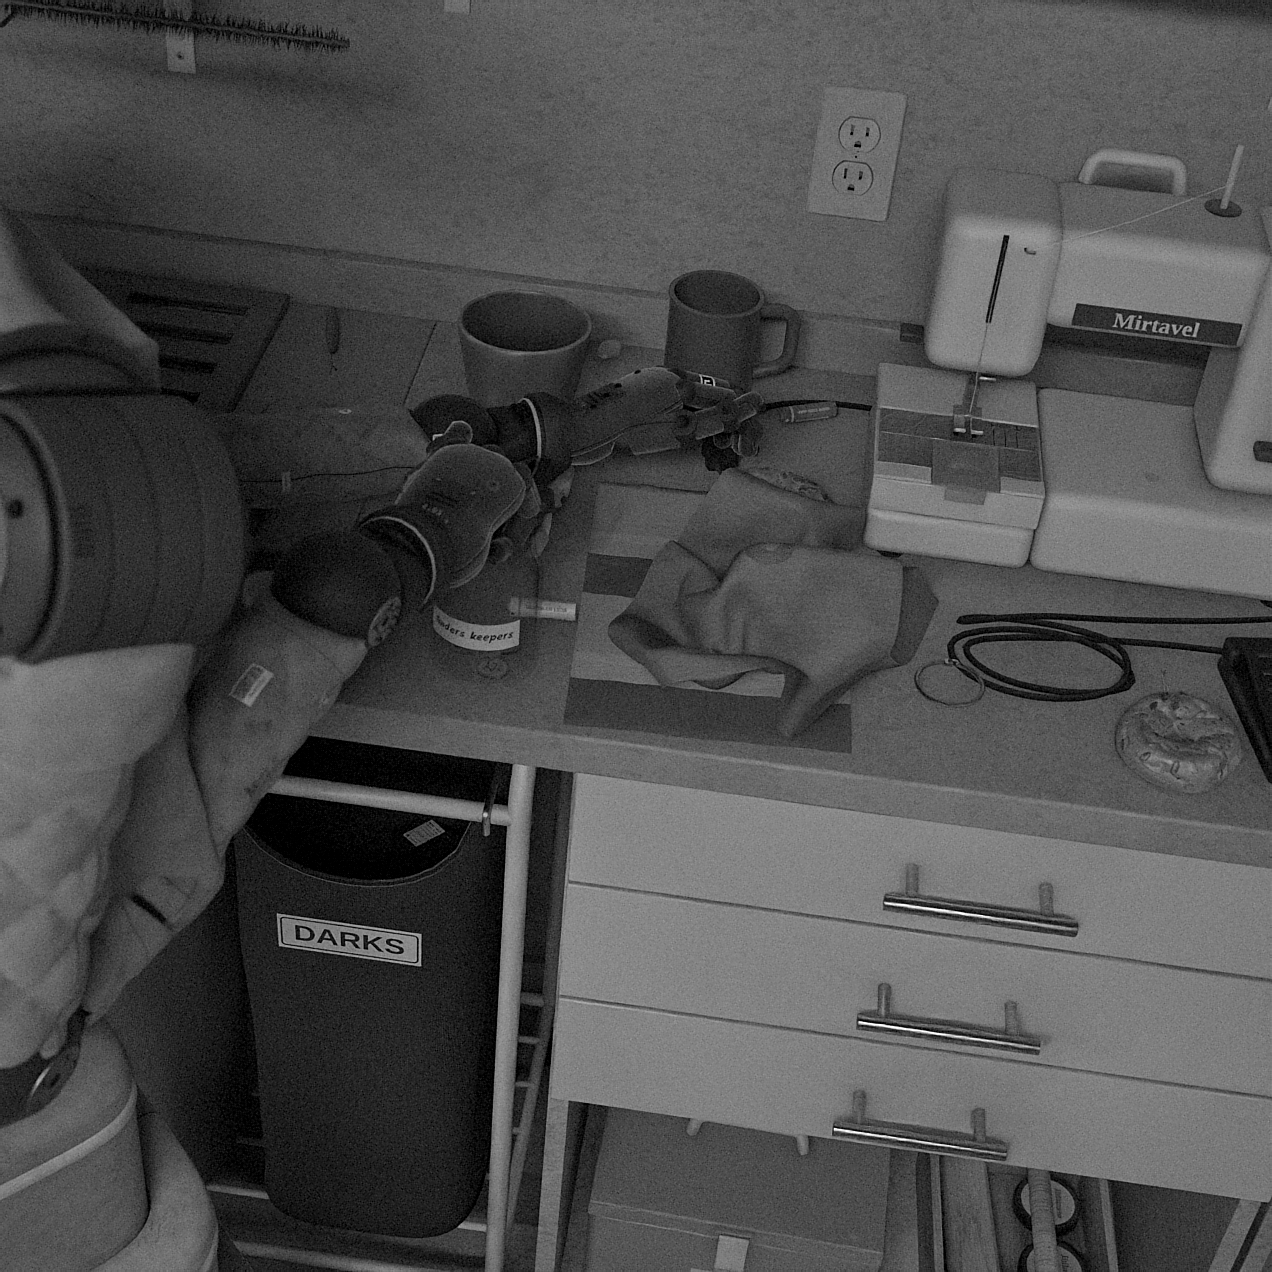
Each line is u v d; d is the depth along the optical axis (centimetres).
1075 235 140.3
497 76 164.6
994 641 147.0
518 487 122.2
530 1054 229.9
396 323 176.9
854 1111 156.0
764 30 159.5
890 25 158.0
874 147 164.0
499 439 144.6
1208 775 134.3
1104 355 172.0
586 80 163.9
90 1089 126.9
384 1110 185.1
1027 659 145.8
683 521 155.8
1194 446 155.3
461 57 164.0
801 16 158.4
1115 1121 156.1
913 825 139.2
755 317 165.2
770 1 157.9
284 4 163.0
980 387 159.9
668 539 153.8
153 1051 184.1
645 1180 187.9
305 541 109.4
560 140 167.5
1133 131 160.9
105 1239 133.7
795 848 142.0
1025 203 142.4
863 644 140.8
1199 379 172.1
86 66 168.5
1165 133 160.7
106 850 88.7
